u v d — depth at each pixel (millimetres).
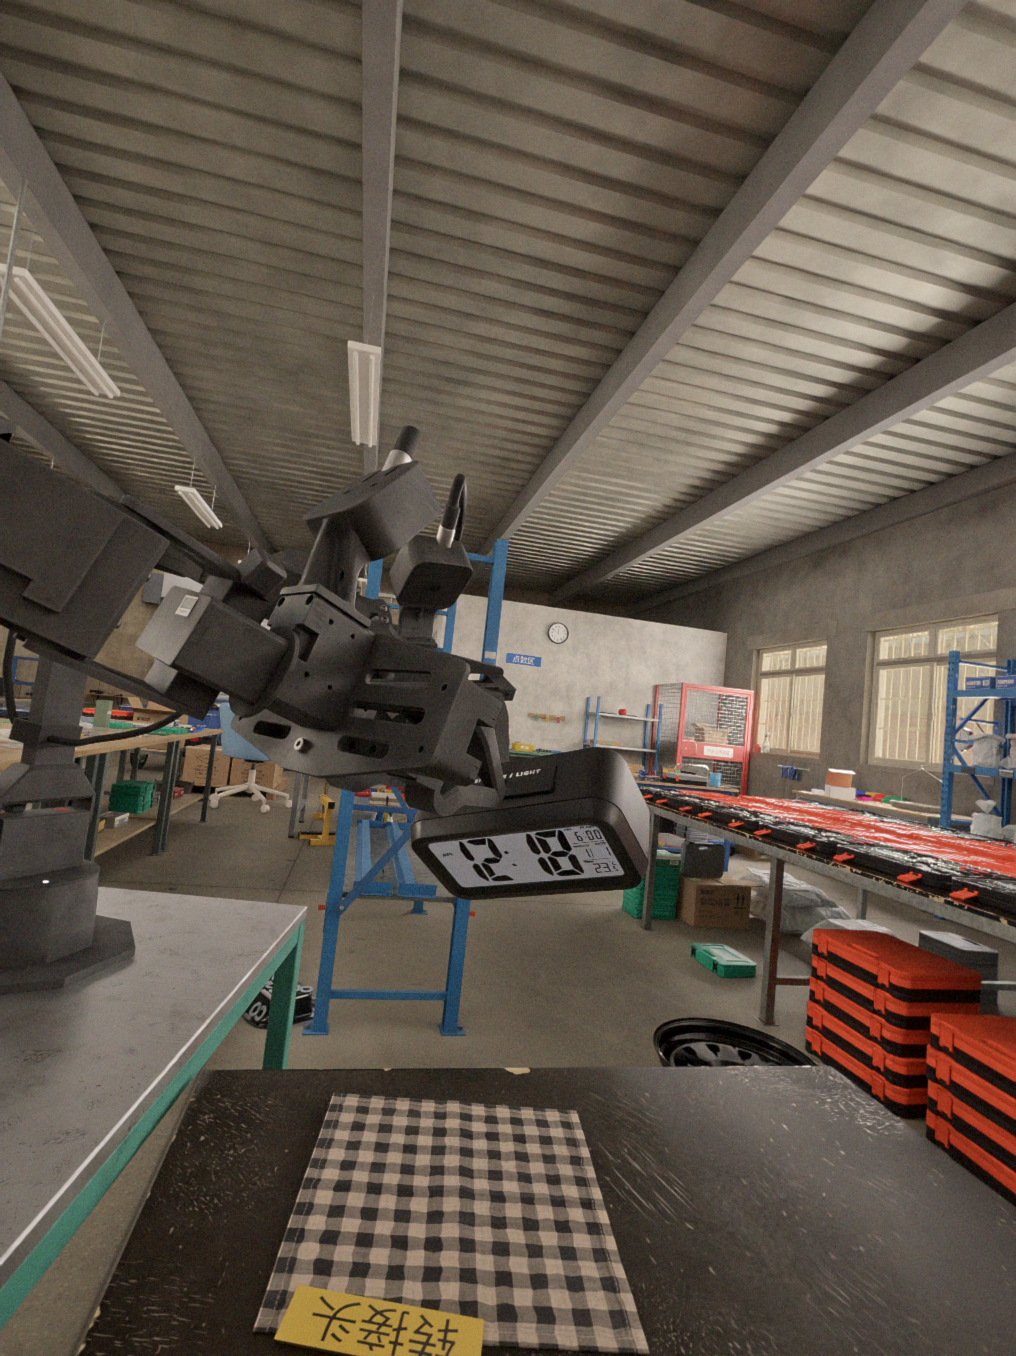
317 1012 2141
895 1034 2036
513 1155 454
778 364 4377
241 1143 439
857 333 3975
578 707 8771
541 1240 382
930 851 2443
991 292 3567
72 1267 1194
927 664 6028
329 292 4120
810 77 2507
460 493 423
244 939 731
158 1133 1577
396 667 255
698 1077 591
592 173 3079
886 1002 2073
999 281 3437
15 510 175
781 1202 438
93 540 187
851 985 2223
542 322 4195
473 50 2554
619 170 3008
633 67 2540
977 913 1695
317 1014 2141
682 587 10644
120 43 2674
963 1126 1782
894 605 6366
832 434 4936
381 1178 418
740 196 3013
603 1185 436
